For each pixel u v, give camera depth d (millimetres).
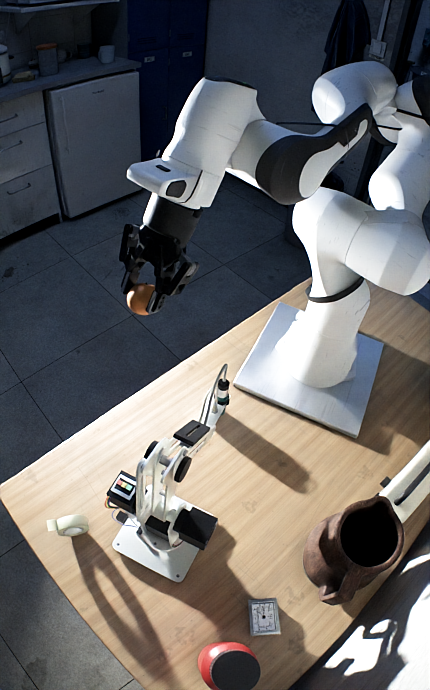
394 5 1399
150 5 1849
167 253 576
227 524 688
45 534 642
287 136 498
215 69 2410
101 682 994
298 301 1052
